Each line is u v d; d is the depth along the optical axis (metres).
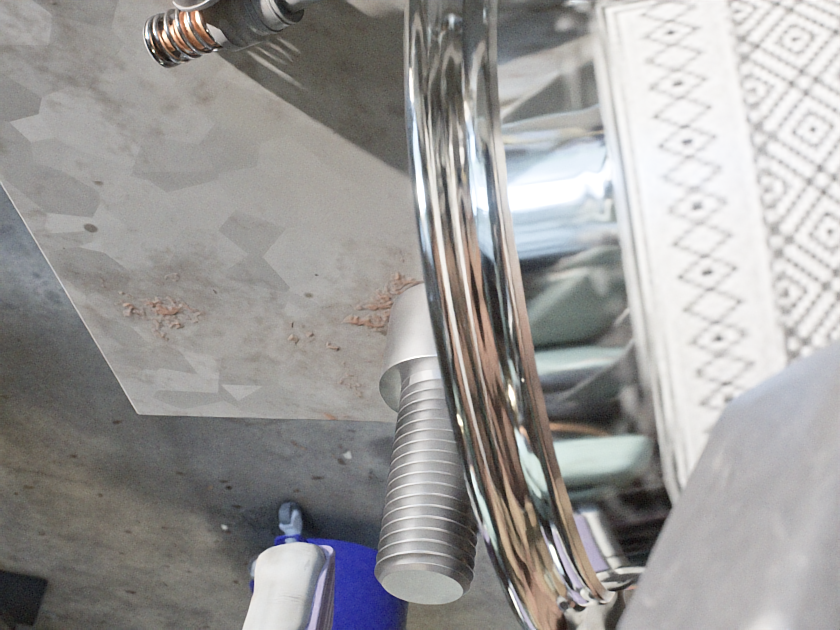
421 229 0.138
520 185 0.144
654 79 0.145
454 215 0.142
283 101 0.239
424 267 0.138
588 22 0.152
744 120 0.141
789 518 0.066
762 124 0.140
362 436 2.164
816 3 0.145
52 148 0.258
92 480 2.408
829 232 0.137
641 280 0.141
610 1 0.153
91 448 2.305
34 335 2.016
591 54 0.148
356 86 0.234
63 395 2.160
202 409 0.336
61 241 0.283
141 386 0.330
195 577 2.731
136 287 0.294
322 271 0.281
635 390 0.144
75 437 2.277
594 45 0.149
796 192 0.138
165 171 0.260
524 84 0.149
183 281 0.290
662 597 0.077
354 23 0.222
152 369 0.323
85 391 2.141
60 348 2.039
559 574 0.160
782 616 0.062
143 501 2.459
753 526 0.069
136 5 0.224
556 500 0.150
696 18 0.148
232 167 0.256
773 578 0.064
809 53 0.142
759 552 0.066
